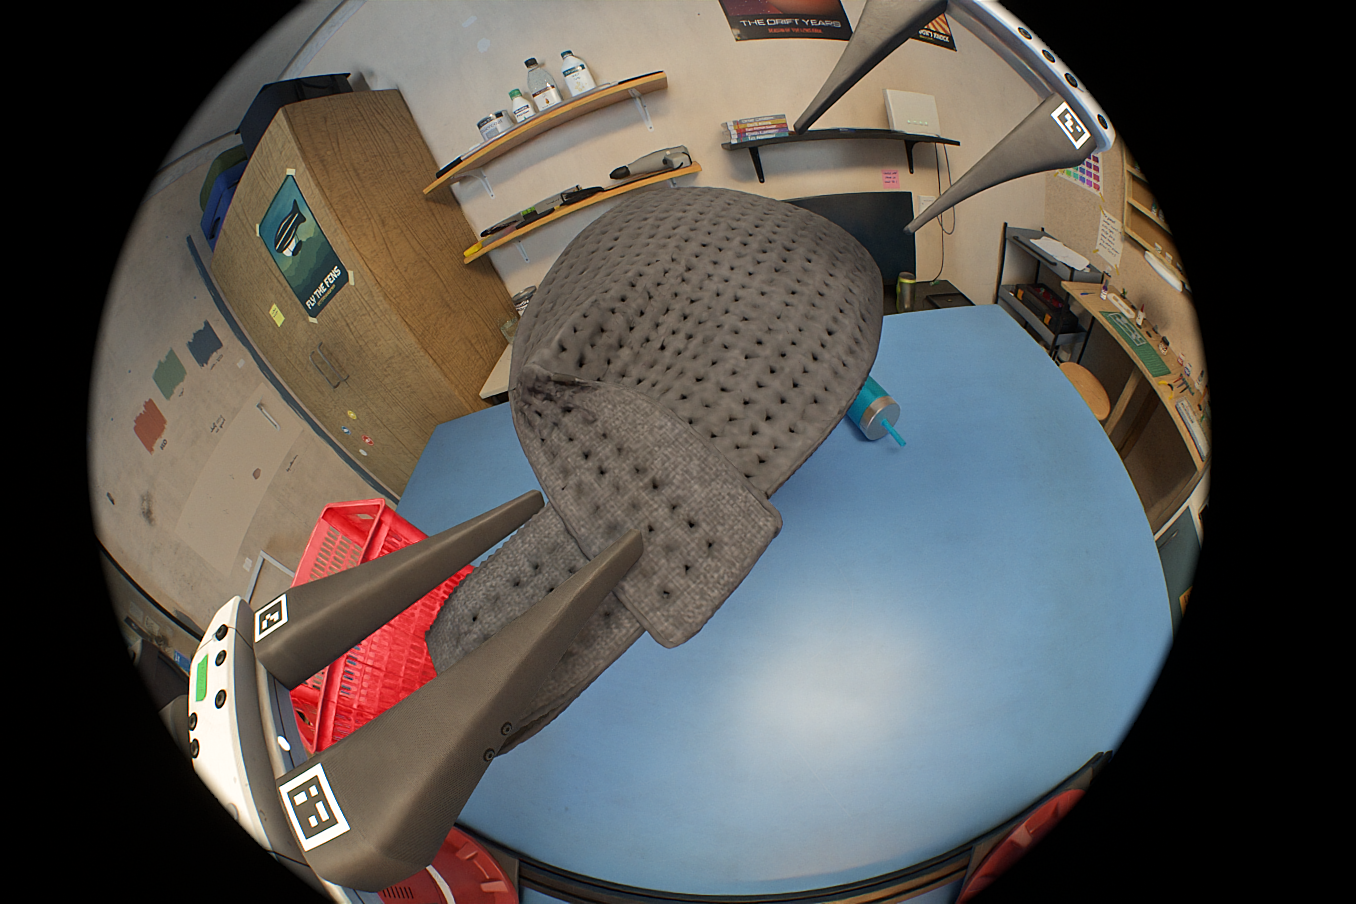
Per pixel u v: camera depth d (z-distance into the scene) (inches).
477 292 43.11
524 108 27.10
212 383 22.06
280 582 30.21
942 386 19.22
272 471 33.29
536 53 22.73
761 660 13.70
